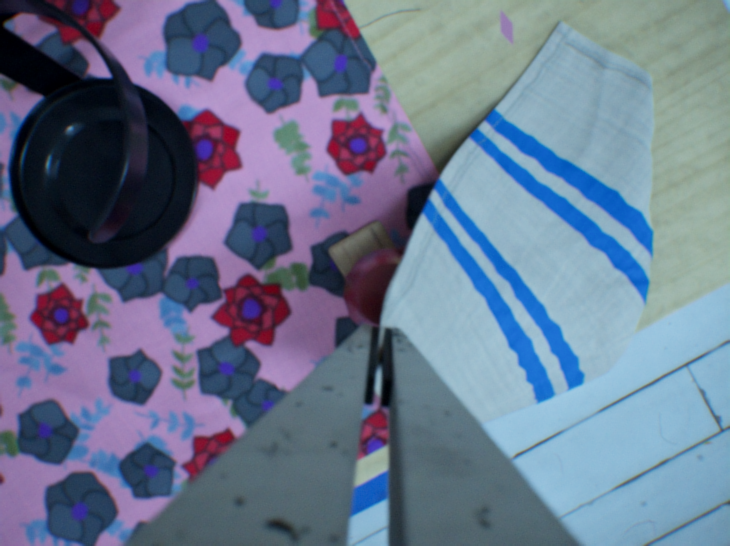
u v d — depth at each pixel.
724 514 1.098
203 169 0.196
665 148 0.193
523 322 0.169
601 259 0.182
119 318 0.199
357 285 0.129
